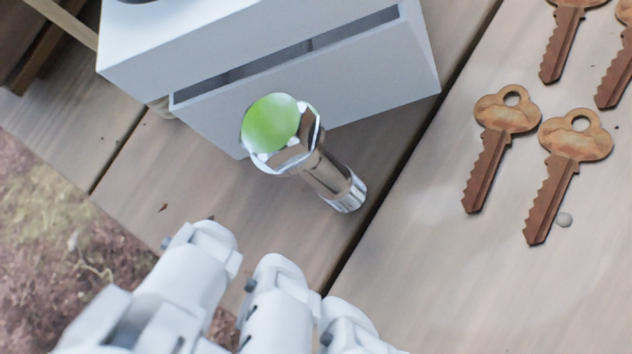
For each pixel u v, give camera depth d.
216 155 0.271
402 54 0.207
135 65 0.192
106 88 0.327
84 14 0.366
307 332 0.106
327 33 0.245
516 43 0.226
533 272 0.191
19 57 0.325
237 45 0.189
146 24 0.191
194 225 0.130
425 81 0.224
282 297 0.112
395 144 0.232
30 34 0.325
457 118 0.224
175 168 0.280
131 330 0.073
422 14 0.250
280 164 0.175
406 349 0.199
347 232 0.226
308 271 0.227
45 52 0.336
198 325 0.083
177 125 0.291
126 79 0.199
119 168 0.297
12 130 0.351
